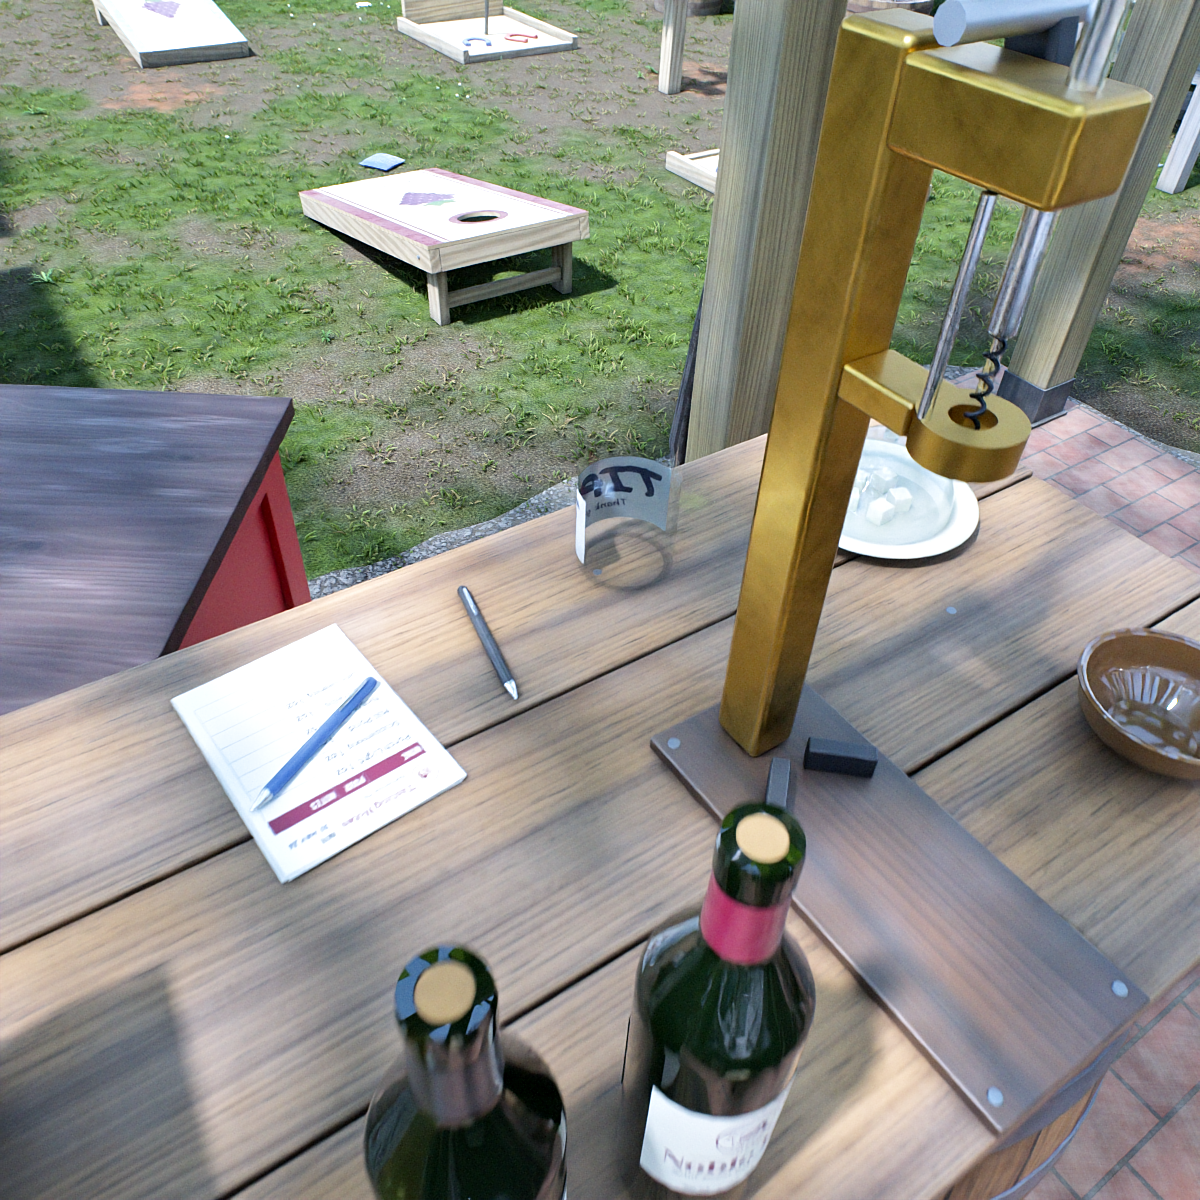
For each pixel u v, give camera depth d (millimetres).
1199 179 4729
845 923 627
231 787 697
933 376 450
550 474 2721
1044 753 754
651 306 3514
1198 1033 1605
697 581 888
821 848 668
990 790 726
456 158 4587
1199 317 3602
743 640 672
